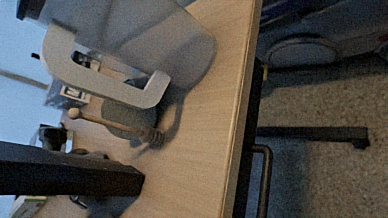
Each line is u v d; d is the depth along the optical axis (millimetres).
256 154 1107
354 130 776
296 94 1055
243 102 214
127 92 197
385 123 782
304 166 927
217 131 214
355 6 616
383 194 729
